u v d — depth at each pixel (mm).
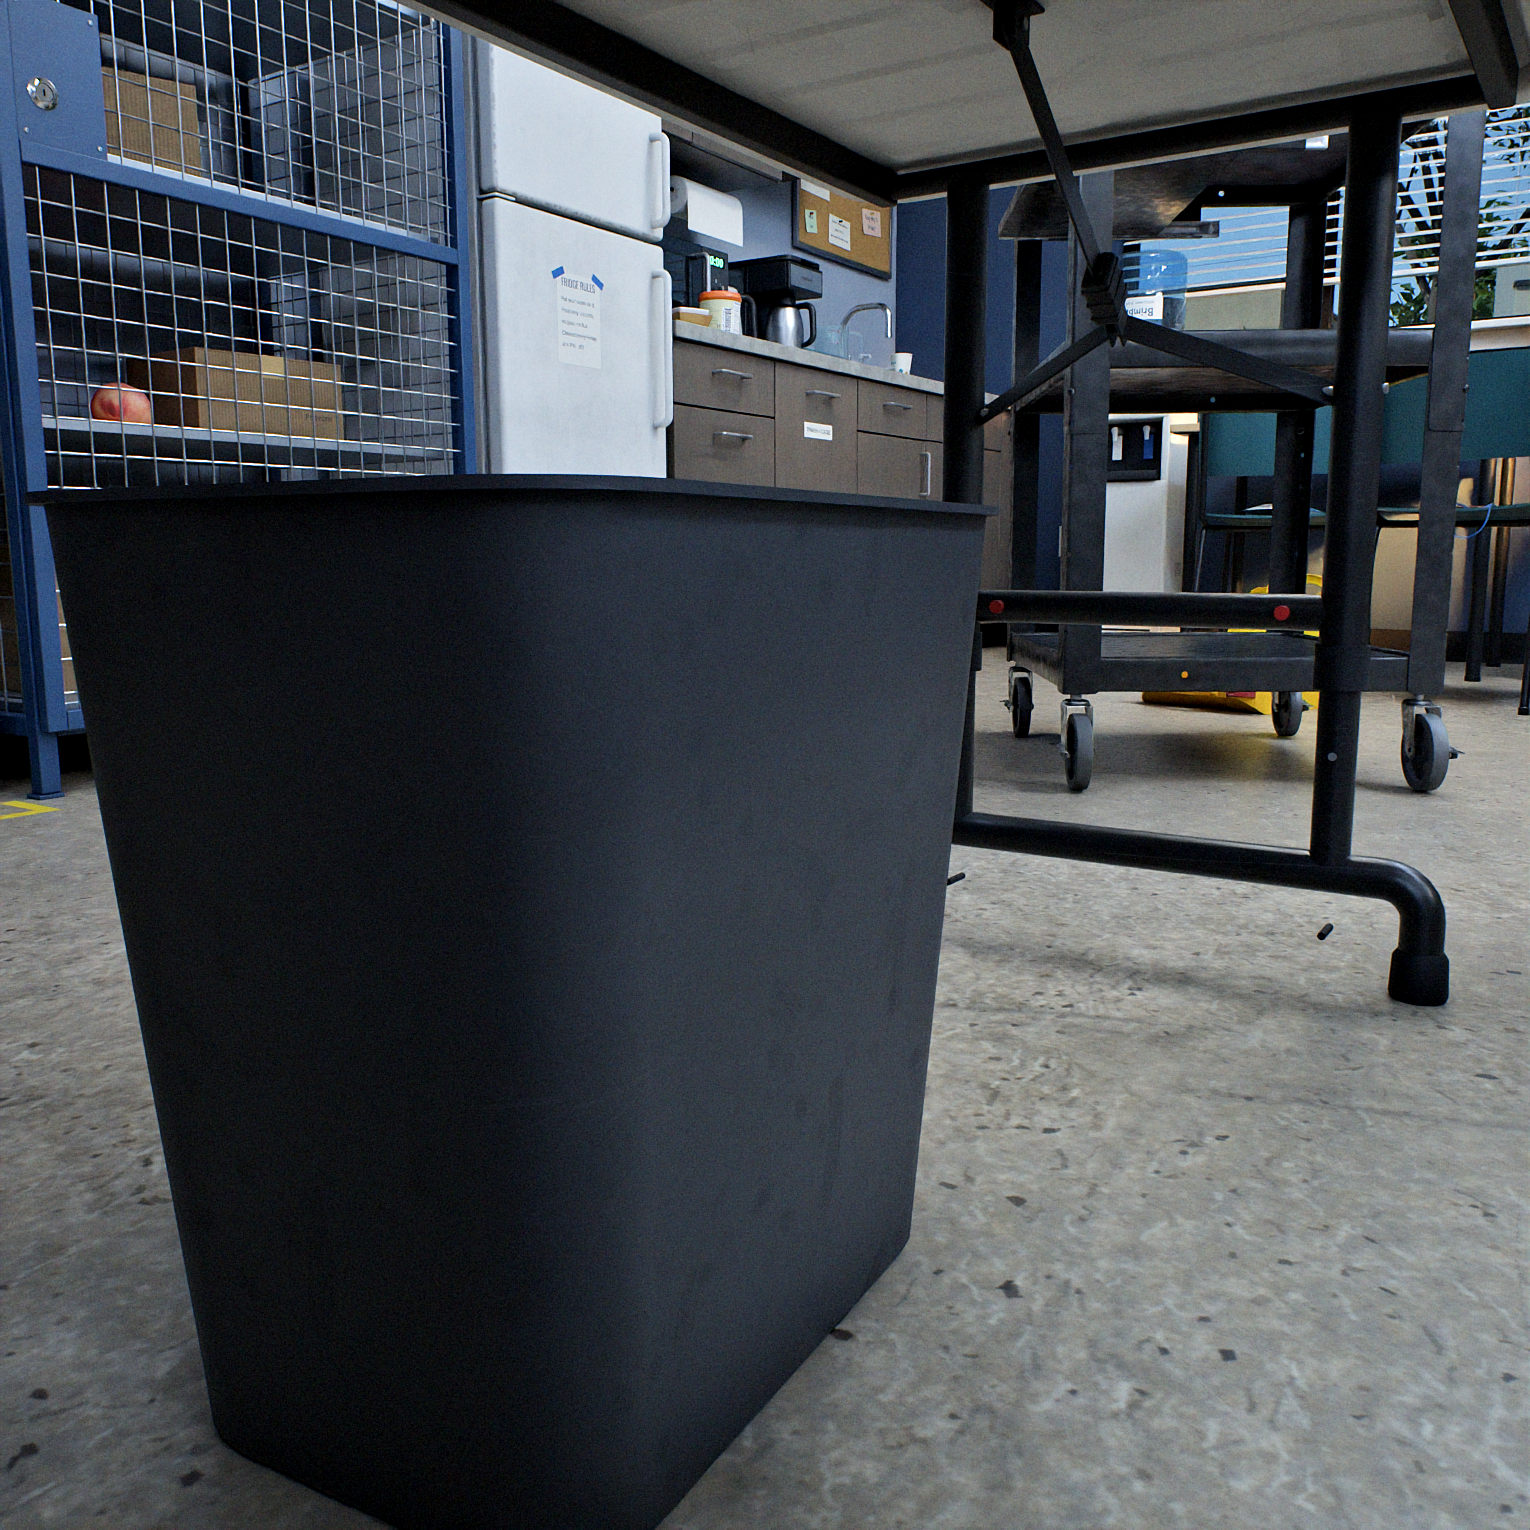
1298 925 1295
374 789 421
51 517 475
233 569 432
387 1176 455
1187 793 2005
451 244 2542
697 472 3332
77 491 454
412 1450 478
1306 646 2333
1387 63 967
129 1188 763
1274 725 2649
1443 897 1399
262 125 2176
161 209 2294
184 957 486
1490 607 4325
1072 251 1943
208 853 467
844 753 540
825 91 1019
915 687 596
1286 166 2408
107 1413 563
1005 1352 605
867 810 568
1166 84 1017
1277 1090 898
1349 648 1061
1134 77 1001
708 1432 517
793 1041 536
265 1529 496
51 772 1988
